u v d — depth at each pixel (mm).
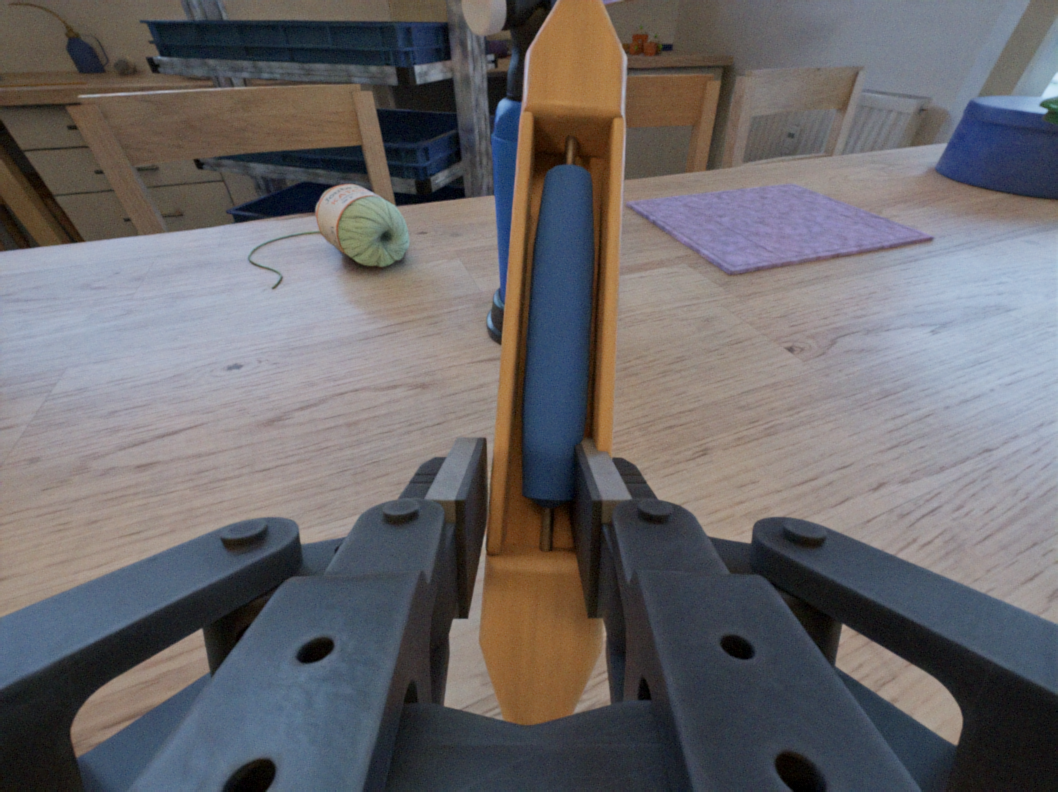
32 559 177
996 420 243
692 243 422
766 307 337
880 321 322
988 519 194
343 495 202
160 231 640
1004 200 544
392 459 218
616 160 103
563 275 100
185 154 626
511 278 99
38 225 1424
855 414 246
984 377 272
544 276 101
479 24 187
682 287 361
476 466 85
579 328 100
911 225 475
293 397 254
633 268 388
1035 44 1181
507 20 190
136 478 208
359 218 345
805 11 1676
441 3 1668
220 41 849
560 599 89
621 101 106
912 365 281
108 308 329
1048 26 1156
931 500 202
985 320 324
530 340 101
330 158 921
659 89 810
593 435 101
